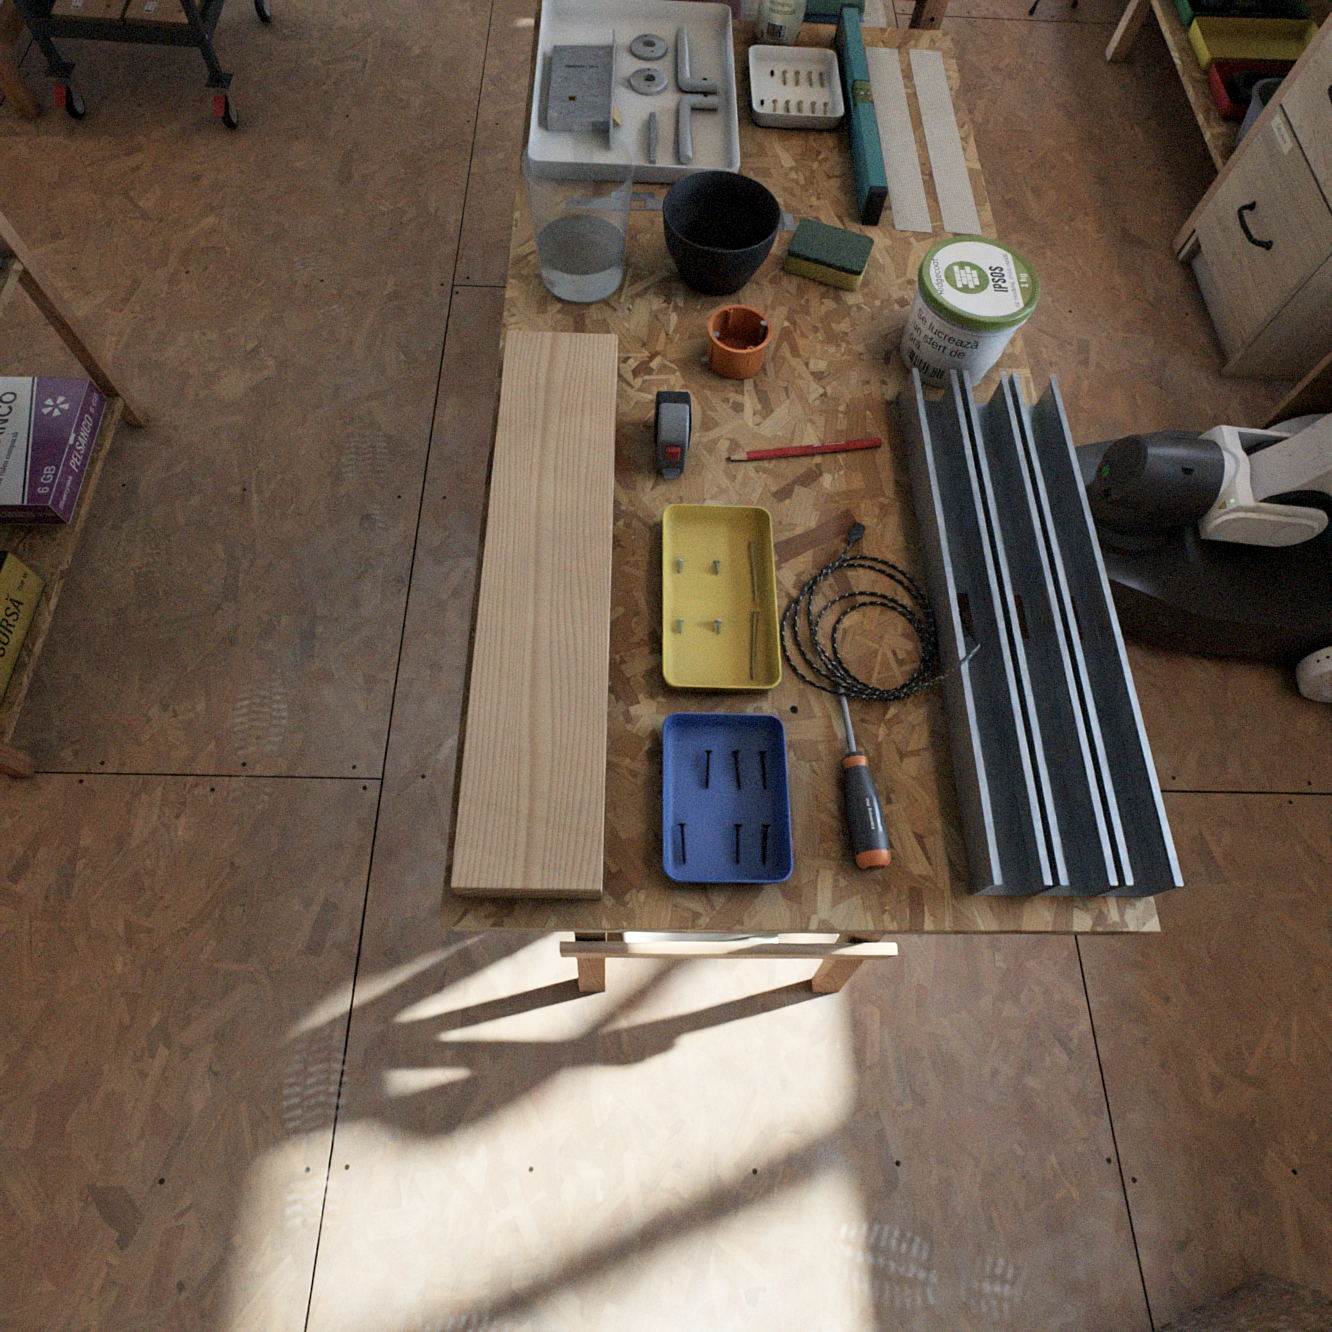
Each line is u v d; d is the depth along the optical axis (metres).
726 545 0.885
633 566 0.872
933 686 0.832
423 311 2.076
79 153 2.252
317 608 1.728
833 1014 1.453
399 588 1.756
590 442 0.879
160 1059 1.378
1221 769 1.672
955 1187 1.353
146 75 2.397
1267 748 1.695
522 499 0.846
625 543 0.883
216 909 1.478
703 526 0.893
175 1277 1.261
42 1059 1.371
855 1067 1.419
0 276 1.476
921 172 1.152
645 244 1.069
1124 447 1.582
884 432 0.960
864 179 1.089
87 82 2.371
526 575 0.811
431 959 1.461
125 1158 1.320
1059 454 0.930
